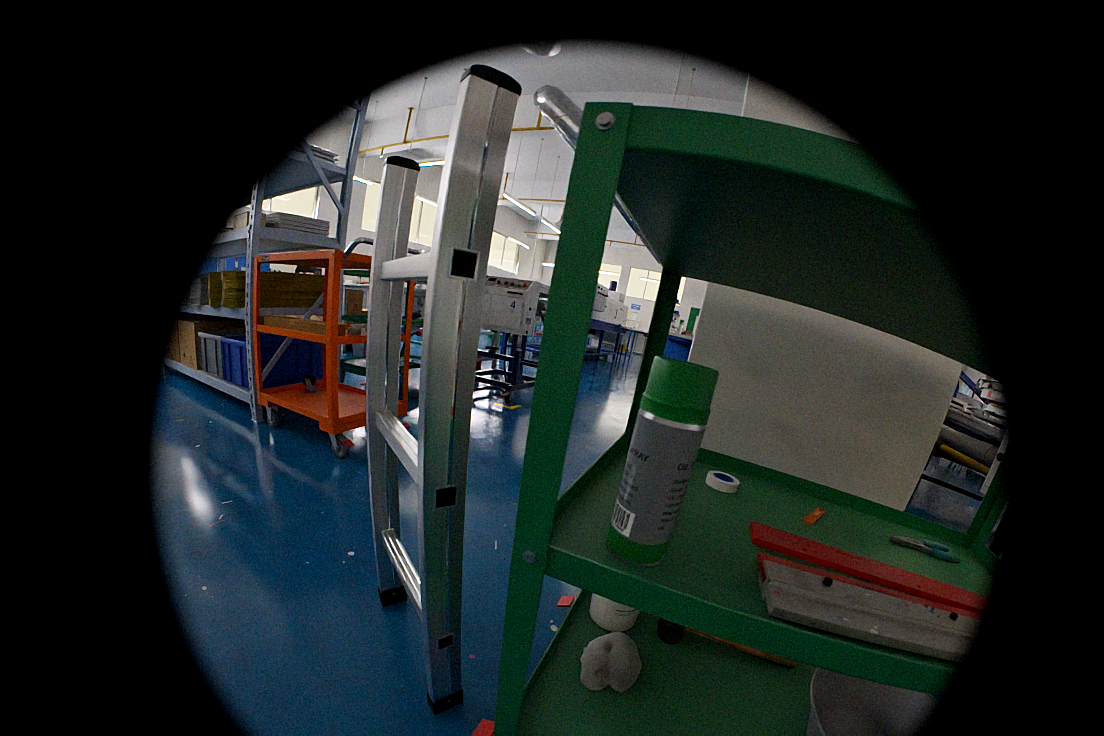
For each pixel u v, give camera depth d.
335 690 0.608
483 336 8.604
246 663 0.582
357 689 0.626
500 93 0.282
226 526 0.926
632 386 5.123
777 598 0.312
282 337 2.052
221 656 0.570
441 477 0.443
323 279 1.876
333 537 1.032
